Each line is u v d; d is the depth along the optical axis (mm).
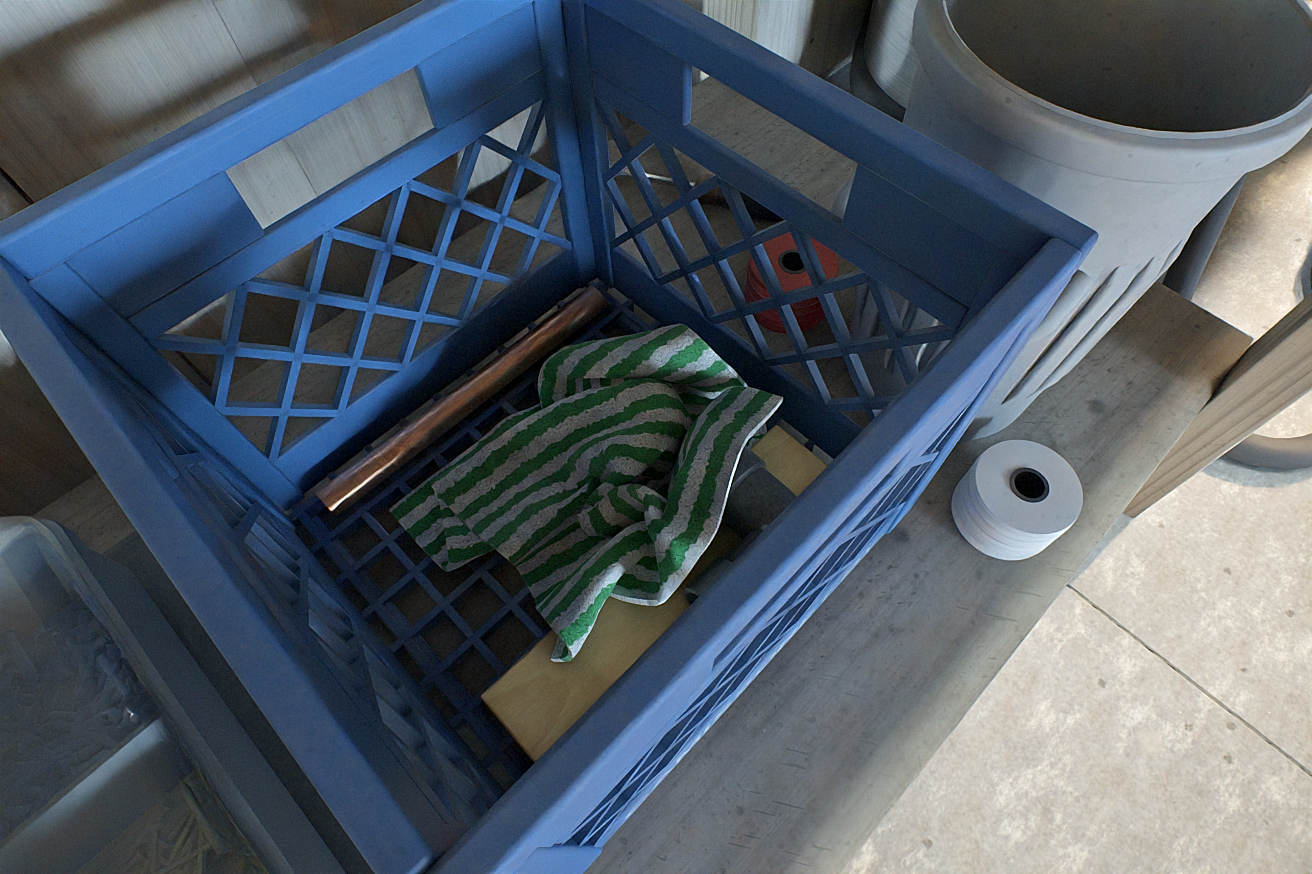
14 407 527
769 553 223
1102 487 540
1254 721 625
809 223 395
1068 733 623
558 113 475
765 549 224
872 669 478
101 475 240
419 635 483
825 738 457
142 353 369
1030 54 443
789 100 342
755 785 445
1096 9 415
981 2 408
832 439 522
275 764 343
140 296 354
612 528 468
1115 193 328
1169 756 612
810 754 453
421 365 537
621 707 202
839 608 498
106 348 354
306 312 432
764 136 734
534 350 566
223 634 213
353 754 197
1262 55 362
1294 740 617
